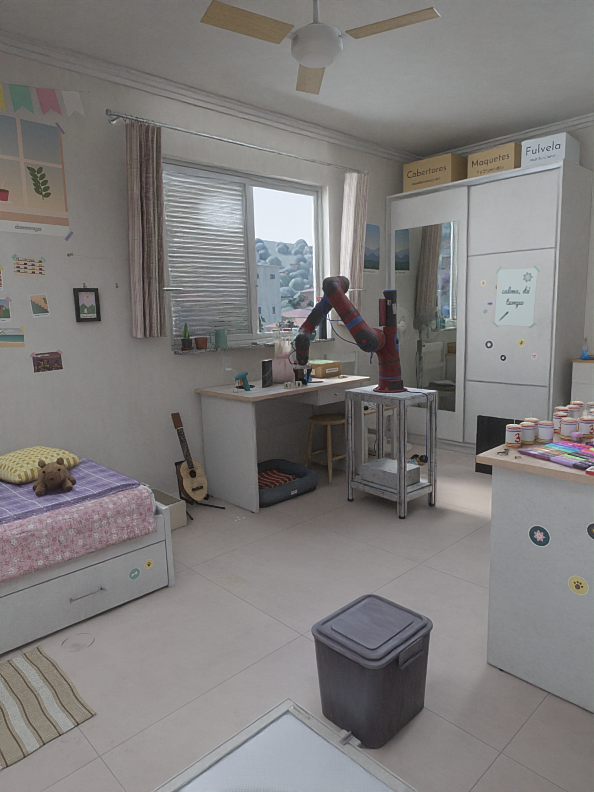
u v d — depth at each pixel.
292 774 1.442
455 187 4.258
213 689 1.787
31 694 1.784
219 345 3.641
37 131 2.776
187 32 2.649
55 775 1.470
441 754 1.500
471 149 4.673
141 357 3.299
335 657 1.553
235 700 1.733
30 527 2.034
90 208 3.000
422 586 2.403
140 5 2.405
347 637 1.568
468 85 3.393
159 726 1.634
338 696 1.577
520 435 1.826
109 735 1.605
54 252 2.891
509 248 4.048
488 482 3.781
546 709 1.654
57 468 2.268
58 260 2.909
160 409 3.425
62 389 2.990
